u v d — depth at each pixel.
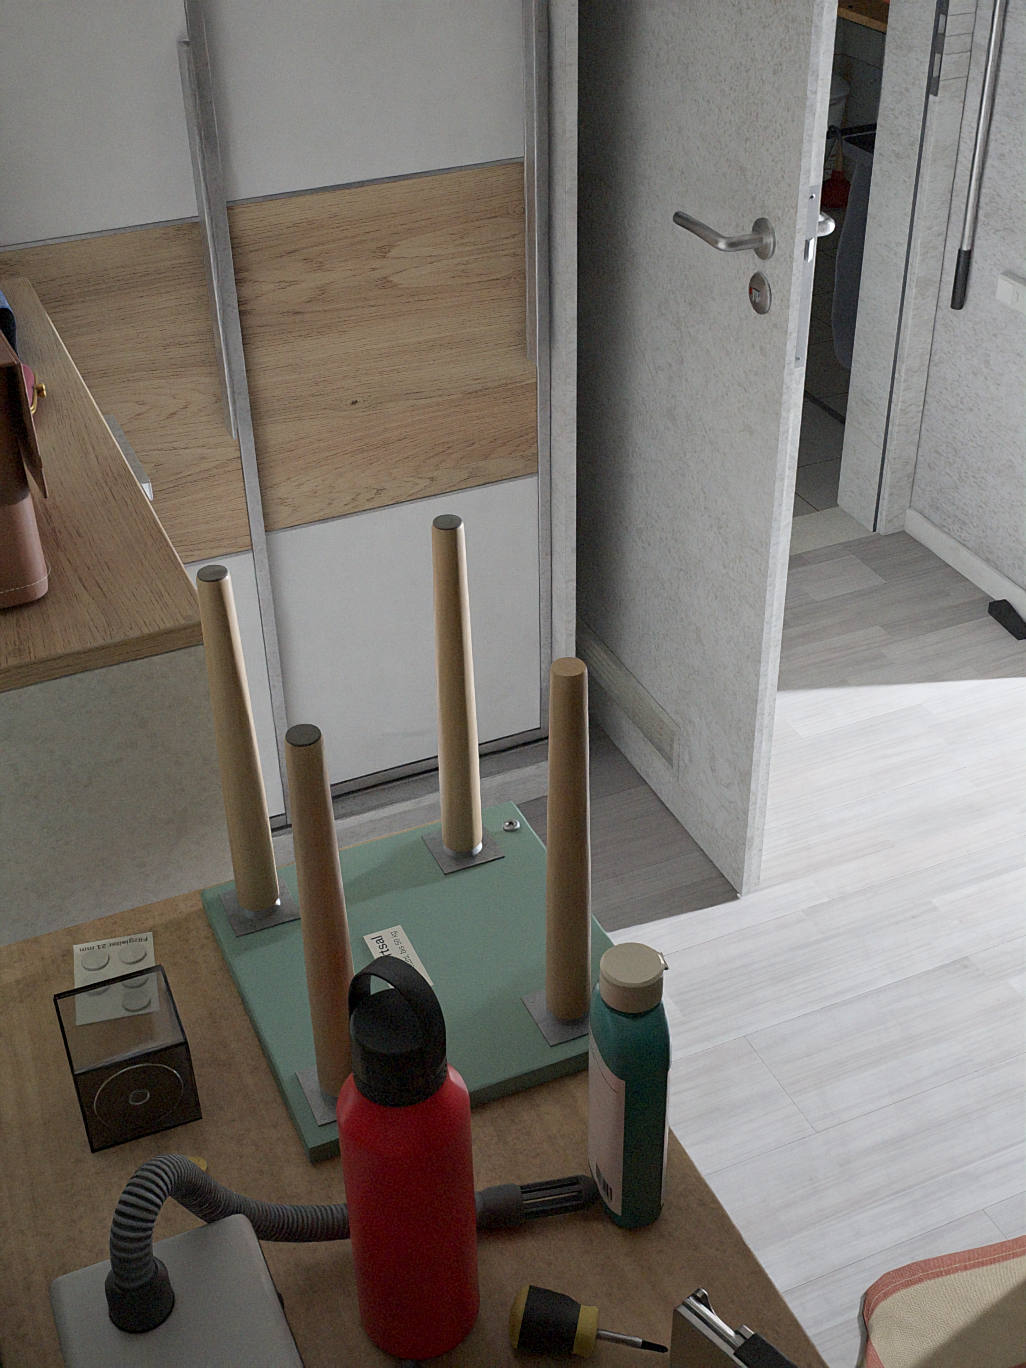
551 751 1.032
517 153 2.202
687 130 2.157
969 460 3.295
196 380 2.143
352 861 1.311
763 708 2.382
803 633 3.221
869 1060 2.307
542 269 2.304
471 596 2.555
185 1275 0.895
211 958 1.248
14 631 1.228
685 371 2.327
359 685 2.556
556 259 2.284
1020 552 3.216
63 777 1.260
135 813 1.305
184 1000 1.212
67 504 1.393
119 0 1.866
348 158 2.110
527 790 2.789
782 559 2.263
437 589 1.175
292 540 2.372
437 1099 0.865
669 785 2.741
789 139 1.940
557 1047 1.143
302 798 0.959
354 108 2.080
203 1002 1.210
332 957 1.029
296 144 2.074
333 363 2.252
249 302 2.157
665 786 2.758
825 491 3.705
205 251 2.043
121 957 1.245
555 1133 1.103
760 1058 2.314
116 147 1.949
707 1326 0.912
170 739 1.281
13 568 1.230
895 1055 2.313
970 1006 2.388
